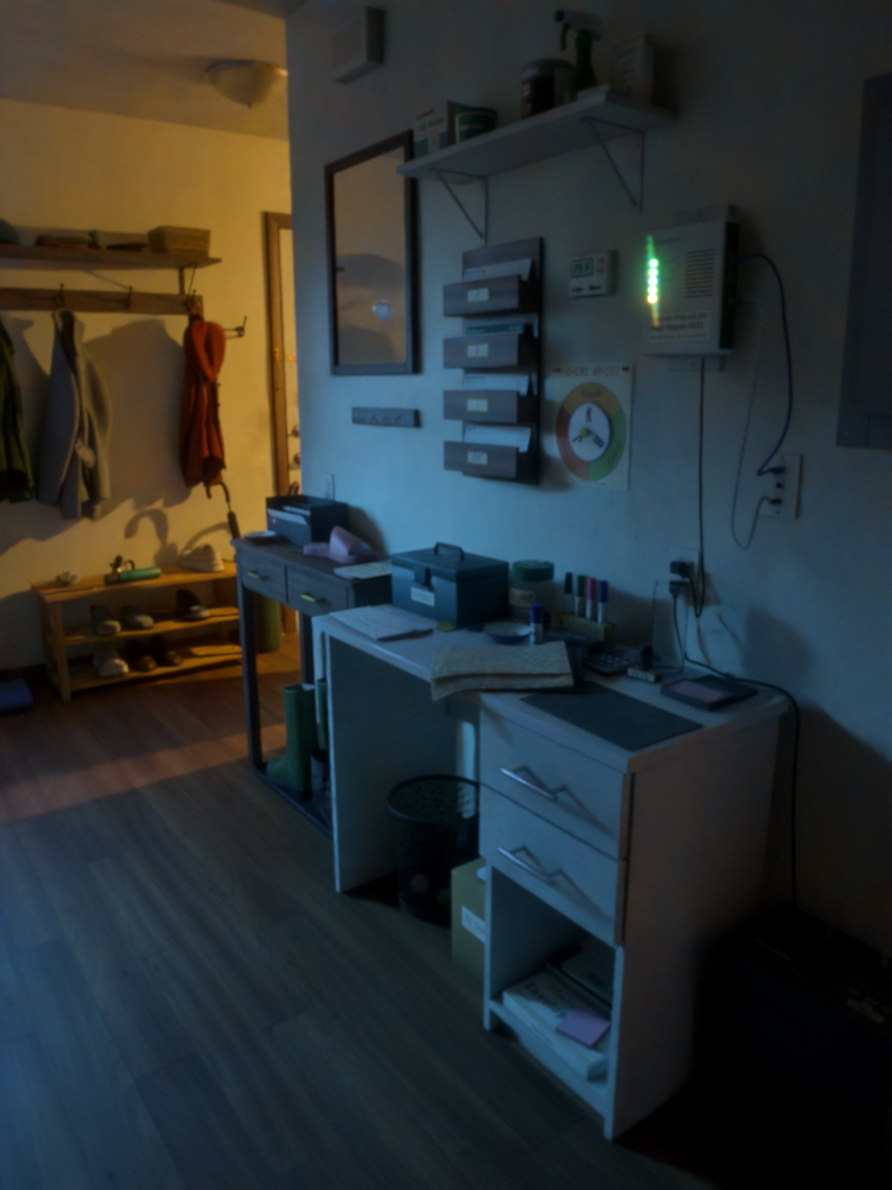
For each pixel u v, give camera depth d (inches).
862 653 55.62
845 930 55.91
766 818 61.45
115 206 143.14
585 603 76.07
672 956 57.59
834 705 57.79
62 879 89.72
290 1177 55.17
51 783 111.73
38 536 146.10
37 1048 66.08
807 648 58.88
